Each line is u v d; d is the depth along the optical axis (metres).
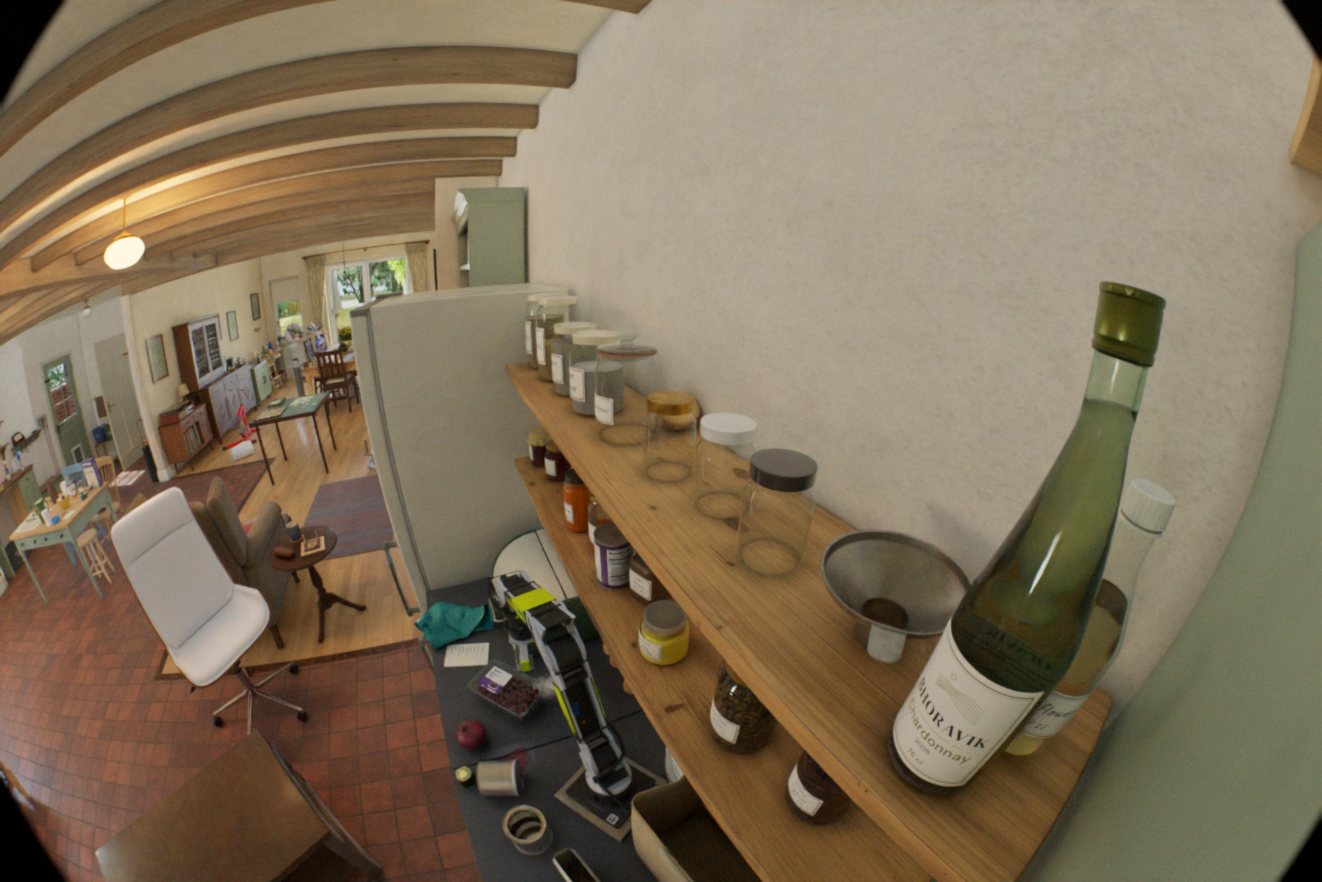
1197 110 0.094
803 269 0.504
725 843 0.666
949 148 0.302
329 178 1.802
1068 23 0.151
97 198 0.522
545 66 0.999
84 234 0.676
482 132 1.713
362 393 1.069
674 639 0.633
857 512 0.494
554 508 1.078
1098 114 0.173
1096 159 0.191
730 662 0.338
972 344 0.337
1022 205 0.262
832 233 0.452
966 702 0.169
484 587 1.385
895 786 0.206
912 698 0.217
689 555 0.445
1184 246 0.150
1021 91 0.221
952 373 0.361
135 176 0.630
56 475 1.927
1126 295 0.106
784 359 0.565
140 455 3.660
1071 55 0.166
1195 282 0.150
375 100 1.081
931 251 0.352
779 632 0.345
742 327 0.630
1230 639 0.085
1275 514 0.078
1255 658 0.054
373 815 1.147
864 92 0.357
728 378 0.683
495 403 1.284
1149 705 0.152
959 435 0.364
